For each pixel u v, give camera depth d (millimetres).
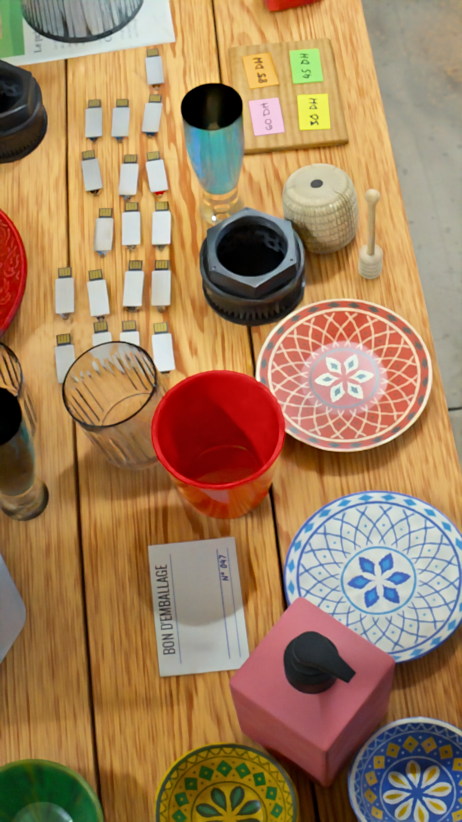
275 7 1322
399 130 2325
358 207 1175
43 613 919
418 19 2503
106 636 911
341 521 965
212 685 891
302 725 757
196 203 1172
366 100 1257
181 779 811
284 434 930
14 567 941
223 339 1082
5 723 861
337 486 999
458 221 2202
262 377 1040
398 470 1010
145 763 849
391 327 1077
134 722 869
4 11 1316
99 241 1134
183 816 806
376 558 952
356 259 1139
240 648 909
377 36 2470
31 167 1190
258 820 816
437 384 1062
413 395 1037
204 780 824
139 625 918
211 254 1071
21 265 1088
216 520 977
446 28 2491
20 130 1170
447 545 954
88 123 1219
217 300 1088
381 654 791
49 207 1162
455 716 882
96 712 872
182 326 1089
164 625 917
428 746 844
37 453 1005
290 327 1073
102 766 846
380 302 1111
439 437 1030
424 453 1021
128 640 910
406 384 1045
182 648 907
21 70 1194
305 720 759
